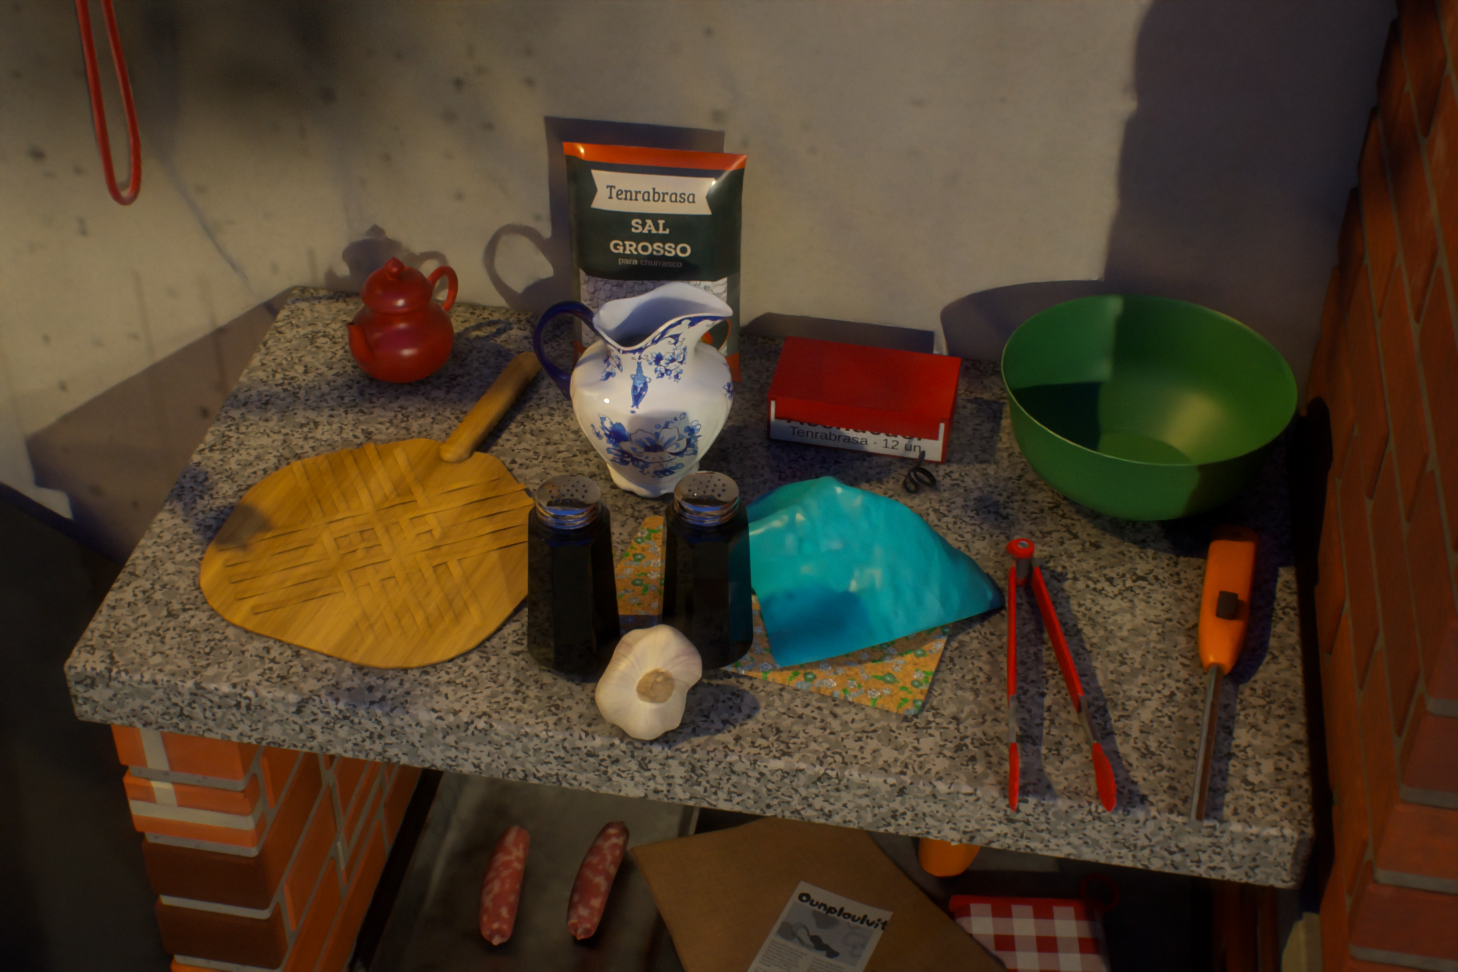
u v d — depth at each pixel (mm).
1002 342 1570
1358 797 1160
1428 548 1053
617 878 1751
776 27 1443
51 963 1552
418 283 1517
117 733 1369
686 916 1684
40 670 1708
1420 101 1214
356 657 1311
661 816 1806
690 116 1498
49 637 1733
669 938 1702
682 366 1384
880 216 1521
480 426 1487
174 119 1581
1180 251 1494
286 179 1596
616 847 1742
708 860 1736
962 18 1414
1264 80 1402
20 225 1670
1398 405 1180
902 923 1702
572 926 1689
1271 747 1258
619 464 1419
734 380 1553
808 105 1476
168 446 1790
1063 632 1337
